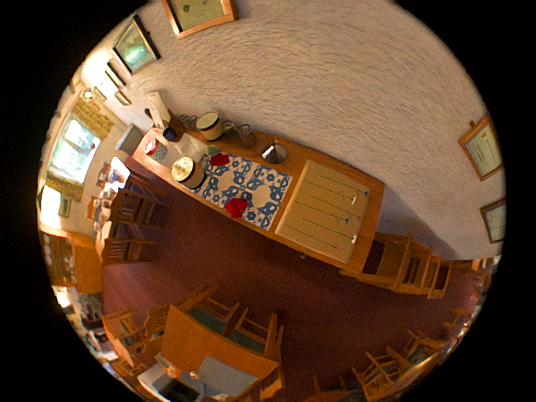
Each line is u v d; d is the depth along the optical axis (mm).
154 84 476
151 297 1284
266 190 601
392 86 191
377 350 849
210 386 379
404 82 155
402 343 761
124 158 1935
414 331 778
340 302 1171
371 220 533
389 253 792
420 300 954
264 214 577
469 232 248
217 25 167
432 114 159
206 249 1422
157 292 1306
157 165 703
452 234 419
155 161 715
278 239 550
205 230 1475
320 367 910
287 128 584
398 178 479
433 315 746
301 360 985
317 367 916
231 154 661
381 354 796
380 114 295
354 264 497
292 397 682
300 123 520
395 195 595
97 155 1206
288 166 622
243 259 1373
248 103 518
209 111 666
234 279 1325
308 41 192
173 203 1592
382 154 432
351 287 1201
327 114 414
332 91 320
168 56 280
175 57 293
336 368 863
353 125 398
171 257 1422
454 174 214
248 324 1181
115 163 1004
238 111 593
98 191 1460
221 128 654
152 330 514
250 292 1281
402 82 160
